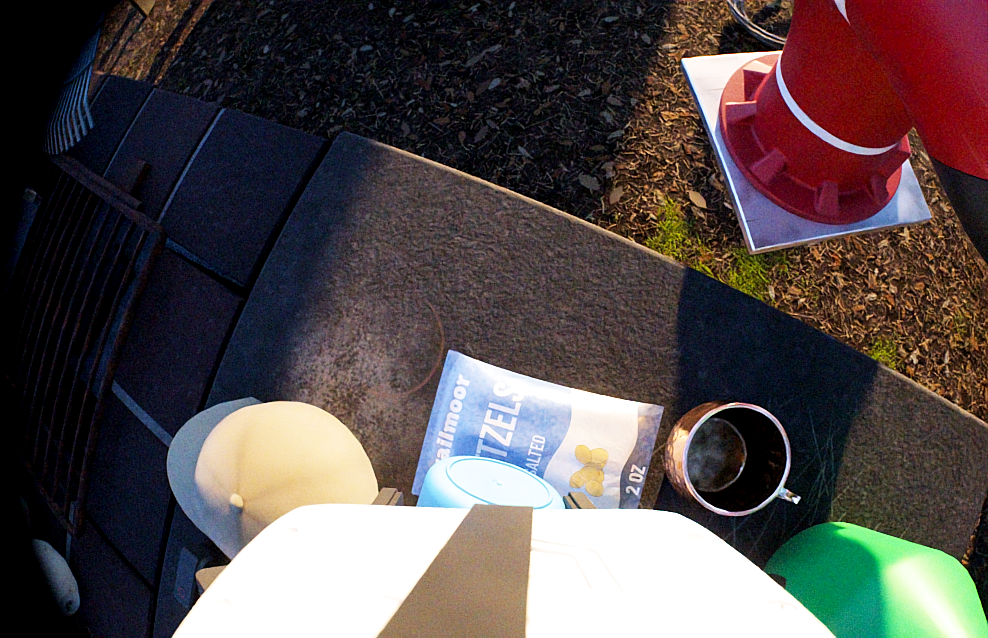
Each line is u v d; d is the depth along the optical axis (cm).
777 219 47.8
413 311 47.7
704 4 111.8
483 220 49.1
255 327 47.3
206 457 36.2
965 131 15.6
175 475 42.1
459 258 48.5
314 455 39.4
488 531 9.0
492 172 103.5
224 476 35.3
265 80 108.2
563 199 102.7
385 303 47.8
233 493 35.0
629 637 5.9
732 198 49.1
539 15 110.4
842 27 28.8
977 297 101.2
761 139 47.3
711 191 103.4
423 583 5.7
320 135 105.1
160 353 47.3
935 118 17.1
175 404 46.5
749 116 47.1
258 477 36.0
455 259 48.5
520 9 110.7
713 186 103.6
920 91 17.2
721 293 48.3
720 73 50.4
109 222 81.4
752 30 106.8
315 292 47.9
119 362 47.1
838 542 37.3
